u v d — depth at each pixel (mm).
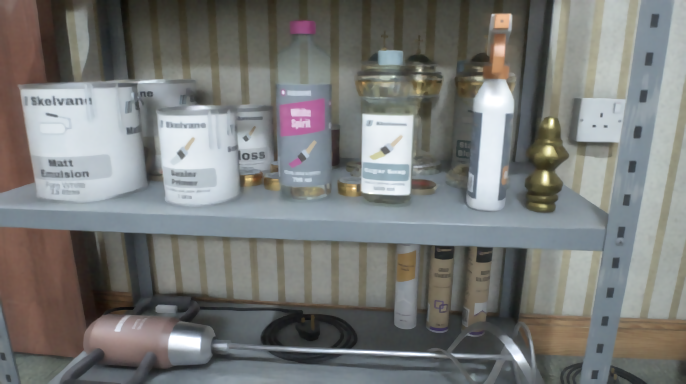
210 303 1085
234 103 986
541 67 883
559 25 880
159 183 748
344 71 945
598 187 953
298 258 1066
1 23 830
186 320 911
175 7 945
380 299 1072
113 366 846
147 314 1032
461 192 697
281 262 1073
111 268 1126
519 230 548
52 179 626
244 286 1100
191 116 589
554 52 894
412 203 639
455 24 899
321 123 620
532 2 854
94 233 1105
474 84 675
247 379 816
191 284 1114
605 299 557
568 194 687
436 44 913
